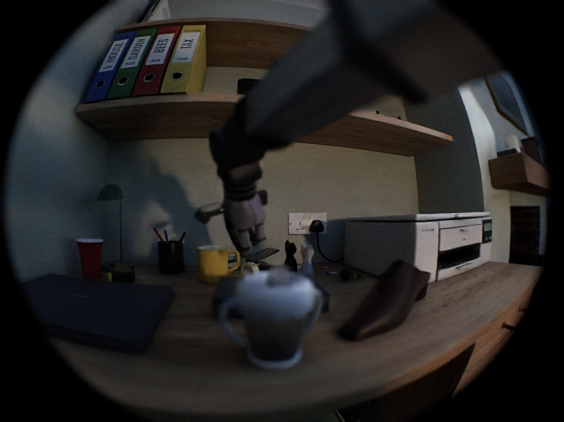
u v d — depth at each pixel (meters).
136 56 0.438
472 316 0.214
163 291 0.351
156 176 0.691
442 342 0.179
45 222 0.342
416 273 0.305
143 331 0.197
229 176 0.318
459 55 0.062
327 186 0.812
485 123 0.614
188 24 0.498
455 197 0.686
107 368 0.130
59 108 0.345
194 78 0.524
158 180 0.692
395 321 0.247
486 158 0.581
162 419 0.097
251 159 0.319
